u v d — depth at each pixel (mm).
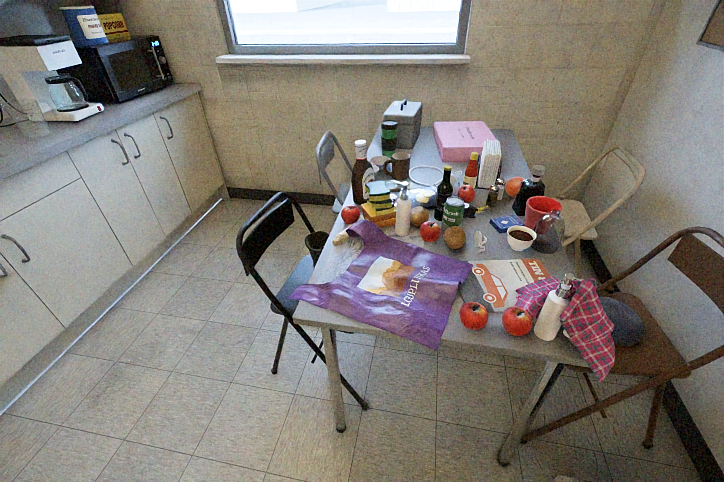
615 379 1513
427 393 1488
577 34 1803
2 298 1388
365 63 1998
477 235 1081
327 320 885
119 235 1889
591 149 2125
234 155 2669
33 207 1464
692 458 1255
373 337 1730
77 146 1620
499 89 2028
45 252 1527
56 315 1601
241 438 1365
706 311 1261
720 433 1162
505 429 1361
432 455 1295
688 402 1302
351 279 991
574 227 1654
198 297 1994
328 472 1261
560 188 2310
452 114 2164
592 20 1758
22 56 1555
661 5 1675
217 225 2590
